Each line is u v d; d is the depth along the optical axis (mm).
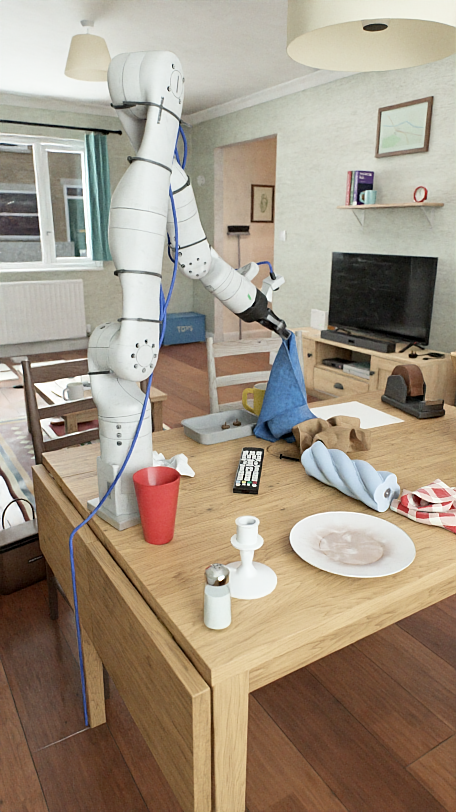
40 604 1979
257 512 1055
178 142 6142
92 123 5636
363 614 807
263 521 1023
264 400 1388
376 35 1170
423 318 3671
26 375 1662
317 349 4308
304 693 1607
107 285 6140
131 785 1337
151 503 907
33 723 1504
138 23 3340
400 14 889
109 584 904
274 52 3869
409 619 1915
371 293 4023
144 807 1287
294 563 895
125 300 903
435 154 3641
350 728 1495
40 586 2077
